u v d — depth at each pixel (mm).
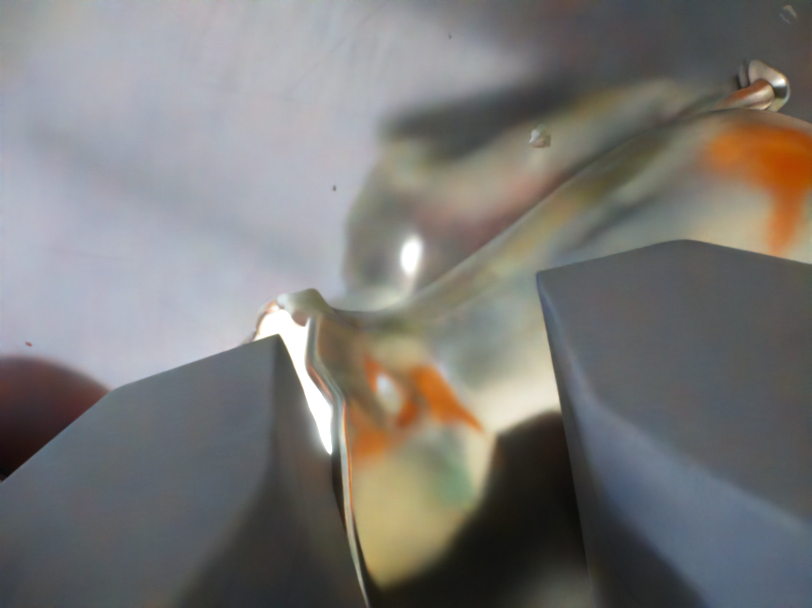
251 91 141
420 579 64
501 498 75
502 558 74
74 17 139
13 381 165
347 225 147
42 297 158
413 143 142
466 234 146
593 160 140
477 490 74
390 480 67
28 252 155
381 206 146
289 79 140
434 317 88
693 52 132
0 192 151
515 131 140
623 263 55
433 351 83
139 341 158
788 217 83
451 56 136
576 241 89
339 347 78
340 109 141
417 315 90
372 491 64
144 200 149
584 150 139
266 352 57
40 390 165
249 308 154
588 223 91
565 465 77
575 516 77
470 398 79
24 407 167
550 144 140
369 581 57
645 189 91
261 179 146
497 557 74
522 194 143
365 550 59
